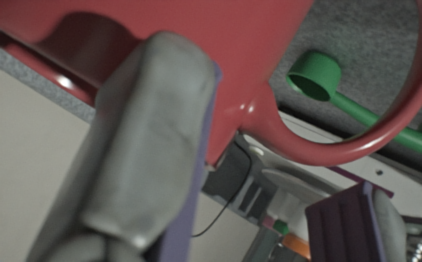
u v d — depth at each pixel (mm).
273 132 103
